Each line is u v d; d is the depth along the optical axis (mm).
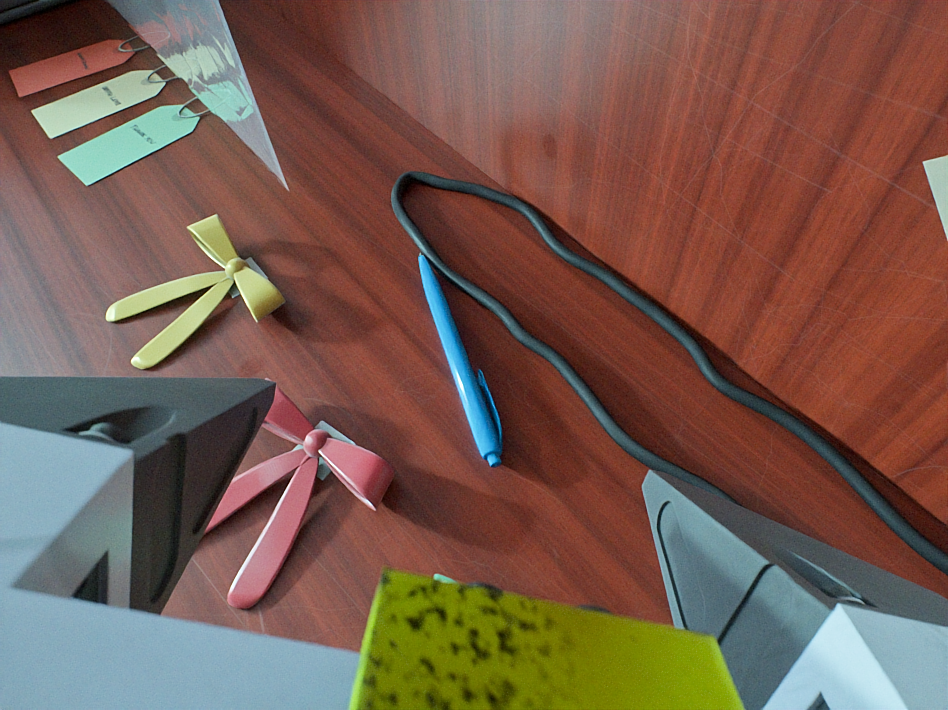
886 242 209
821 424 278
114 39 515
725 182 248
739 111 226
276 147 422
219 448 102
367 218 377
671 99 247
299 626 242
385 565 255
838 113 198
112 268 361
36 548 55
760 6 200
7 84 481
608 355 311
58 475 63
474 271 348
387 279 347
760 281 261
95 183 407
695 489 133
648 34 239
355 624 242
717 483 269
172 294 342
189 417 92
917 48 172
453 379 306
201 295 346
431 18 350
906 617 84
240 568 257
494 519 264
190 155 420
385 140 421
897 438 249
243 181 402
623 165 290
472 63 342
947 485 242
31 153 429
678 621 114
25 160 424
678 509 125
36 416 76
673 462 276
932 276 202
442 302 323
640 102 261
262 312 322
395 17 380
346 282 347
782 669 85
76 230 381
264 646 51
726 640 100
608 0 246
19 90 474
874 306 225
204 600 250
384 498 272
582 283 339
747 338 286
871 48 181
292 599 248
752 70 213
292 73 475
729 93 225
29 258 368
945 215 188
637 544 255
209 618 246
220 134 433
